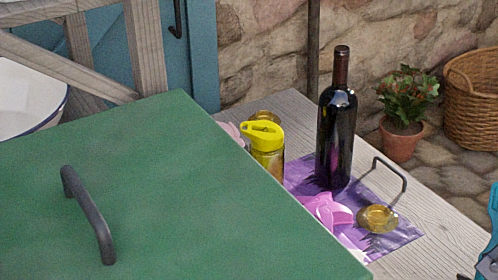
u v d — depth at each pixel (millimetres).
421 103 1987
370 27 2053
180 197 687
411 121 2124
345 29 1964
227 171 724
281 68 1899
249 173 720
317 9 1790
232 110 1486
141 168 733
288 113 1470
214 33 1529
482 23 2325
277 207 670
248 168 728
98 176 722
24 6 813
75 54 1261
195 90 1590
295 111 1476
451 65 2201
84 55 1272
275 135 1132
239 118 1456
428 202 1195
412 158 2145
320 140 1176
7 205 682
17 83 1112
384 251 1089
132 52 897
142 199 686
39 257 616
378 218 1156
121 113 835
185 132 793
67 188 681
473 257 1074
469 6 2256
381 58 2140
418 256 1079
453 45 2319
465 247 1094
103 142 779
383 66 2152
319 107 1144
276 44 1850
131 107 847
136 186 705
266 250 617
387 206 1187
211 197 686
